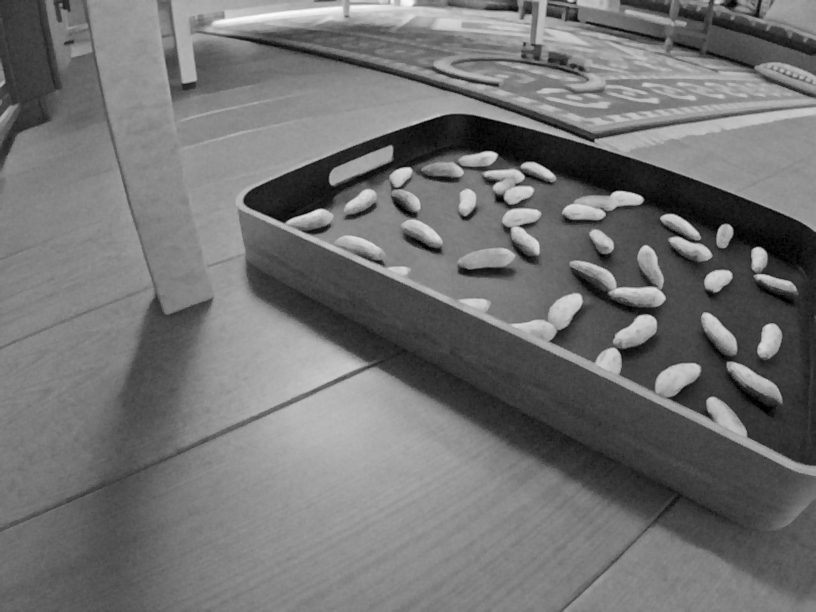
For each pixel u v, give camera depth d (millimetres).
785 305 375
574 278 397
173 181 315
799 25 2013
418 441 279
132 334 349
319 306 378
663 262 423
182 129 778
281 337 349
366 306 344
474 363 303
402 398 305
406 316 322
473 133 637
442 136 635
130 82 260
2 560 196
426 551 226
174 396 301
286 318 366
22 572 194
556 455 271
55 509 227
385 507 245
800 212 576
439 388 312
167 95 280
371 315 346
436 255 421
